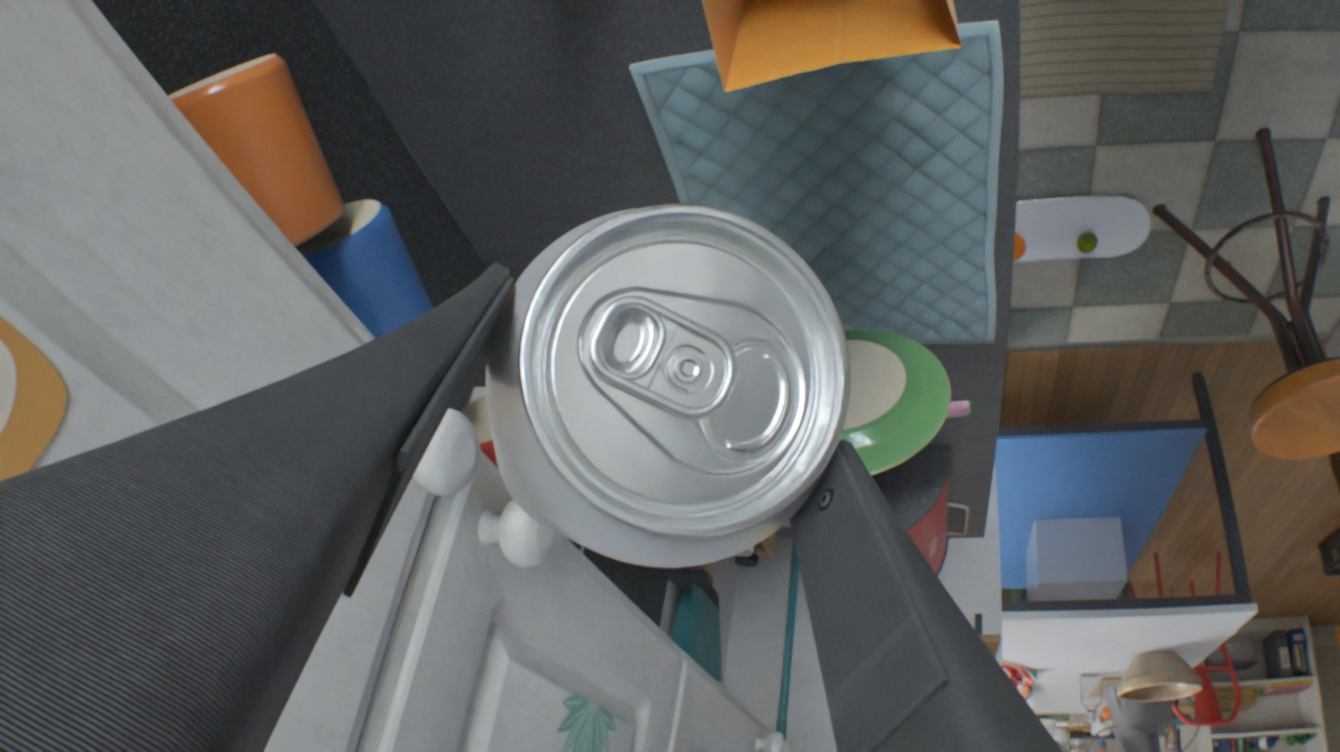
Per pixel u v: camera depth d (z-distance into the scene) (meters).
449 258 0.869
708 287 0.128
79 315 0.182
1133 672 2.082
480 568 0.364
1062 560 2.616
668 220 0.127
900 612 0.098
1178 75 1.407
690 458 0.123
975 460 1.142
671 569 1.363
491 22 0.648
